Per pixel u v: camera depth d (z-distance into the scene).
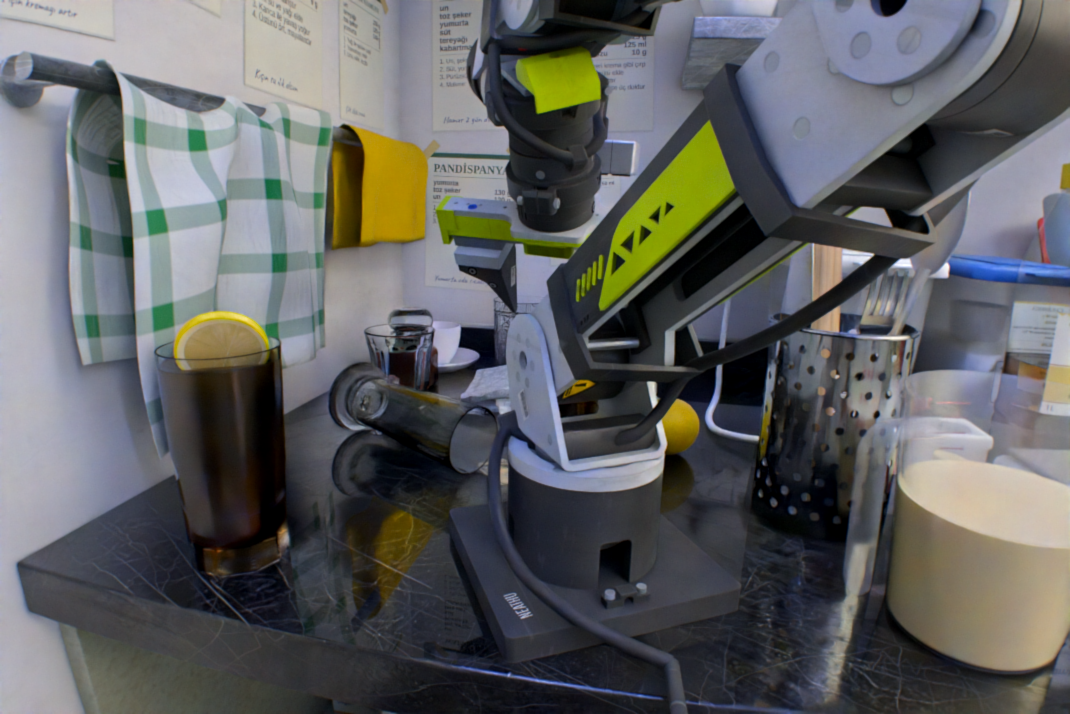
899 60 0.133
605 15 0.331
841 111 0.156
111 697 0.408
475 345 0.944
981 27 0.119
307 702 0.698
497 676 0.289
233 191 0.473
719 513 0.456
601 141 0.388
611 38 0.353
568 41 0.331
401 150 0.774
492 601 0.322
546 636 0.299
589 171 0.400
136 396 0.459
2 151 0.333
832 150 0.160
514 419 0.375
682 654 0.304
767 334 0.269
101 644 0.402
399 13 0.886
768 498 0.441
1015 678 0.269
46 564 0.353
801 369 0.407
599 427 0.336
